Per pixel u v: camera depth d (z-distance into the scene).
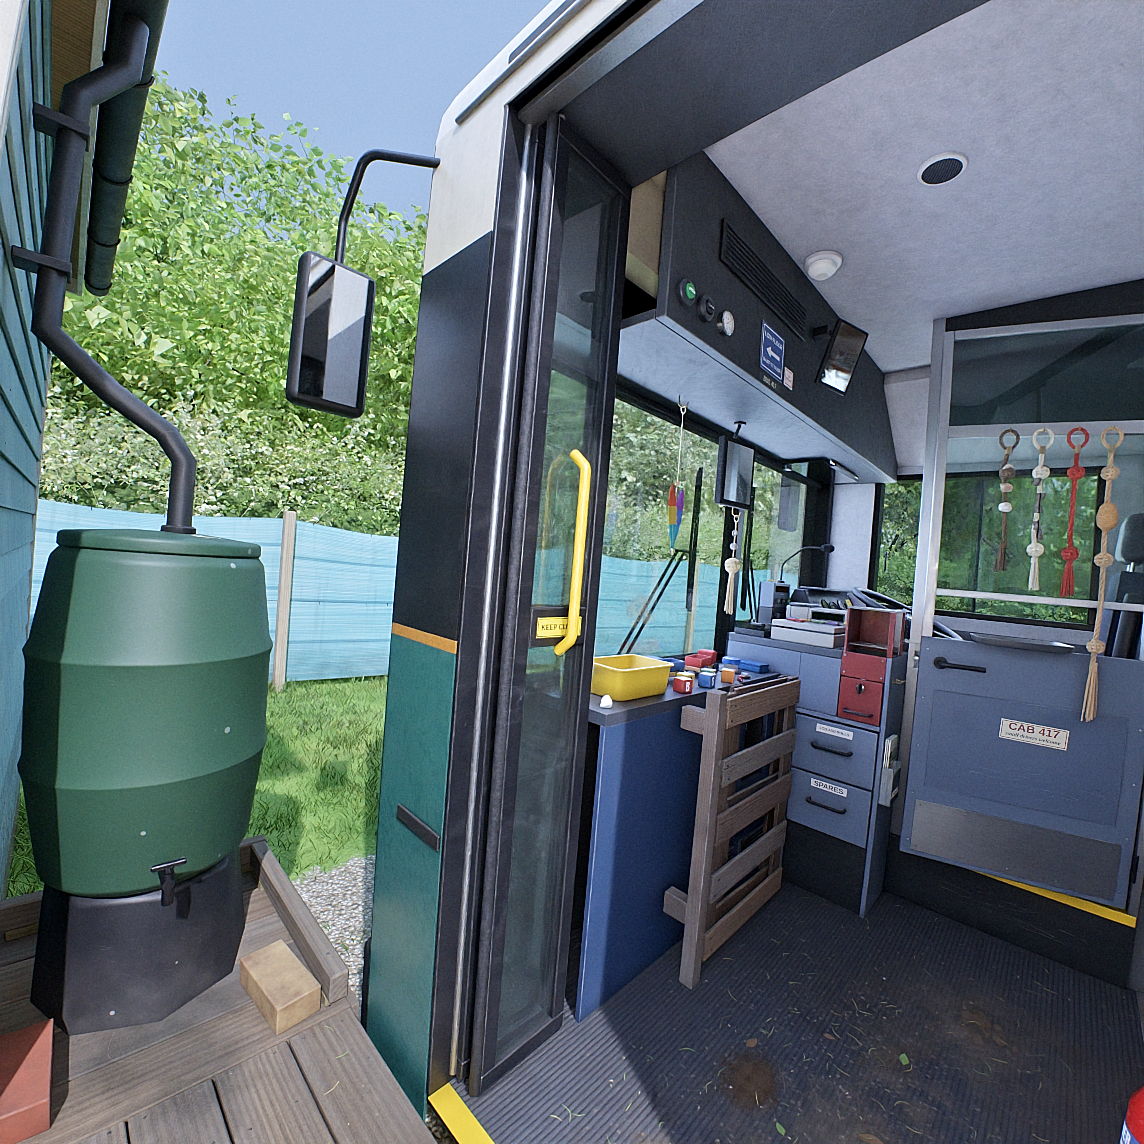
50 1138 0.823
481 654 1.016
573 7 0.839
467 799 1.019
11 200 0.931
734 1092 1.049
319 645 5.078
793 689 1.702
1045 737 1.500
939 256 1.465
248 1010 1.141
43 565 3.725
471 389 1.001
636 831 1.310
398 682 1.143
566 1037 1.157
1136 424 1.422
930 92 0.966
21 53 0.773
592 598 1.140
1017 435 1.538
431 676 1.047
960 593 1.624
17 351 1.214
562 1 0.889
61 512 3.775
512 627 0.974
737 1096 1.039
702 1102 1.024
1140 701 1.398
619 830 1.258
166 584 1.067
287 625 4.793
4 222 0.852
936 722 1.640
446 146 1.135
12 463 1.346
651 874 1.374
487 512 1.011
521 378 1.012
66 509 3.793
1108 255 1.363
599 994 1.246
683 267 1.144
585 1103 1.006
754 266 1.358
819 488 2.831
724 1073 1.092
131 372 6.500
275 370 5.740
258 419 5.524
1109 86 0.897
